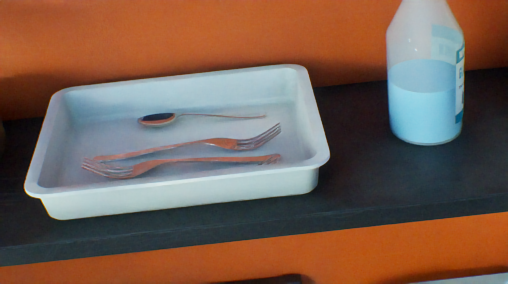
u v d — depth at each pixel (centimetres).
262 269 121.0
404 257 121.5
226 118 100.5
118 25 100.5
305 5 100.7
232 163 91.7
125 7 99.4
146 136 98.5
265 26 101.8
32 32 100.3
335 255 120.5
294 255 120.0
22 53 101.6
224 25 101.4
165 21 100.7
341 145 93.7
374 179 87.3
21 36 100.5
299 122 97.5
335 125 97.6
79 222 85.3
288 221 83.5
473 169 87.3
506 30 104.1
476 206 84.0
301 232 84.3
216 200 85.3
